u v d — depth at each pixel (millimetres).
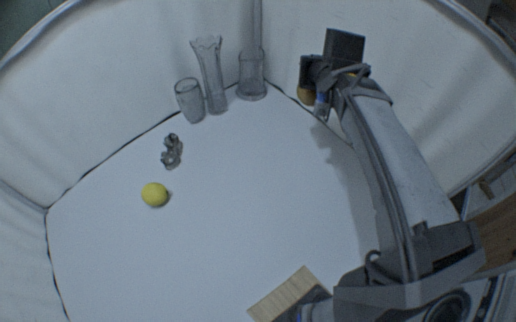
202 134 703
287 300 392
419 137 411
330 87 261
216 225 520
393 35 319
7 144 231
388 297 64
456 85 242
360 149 169
